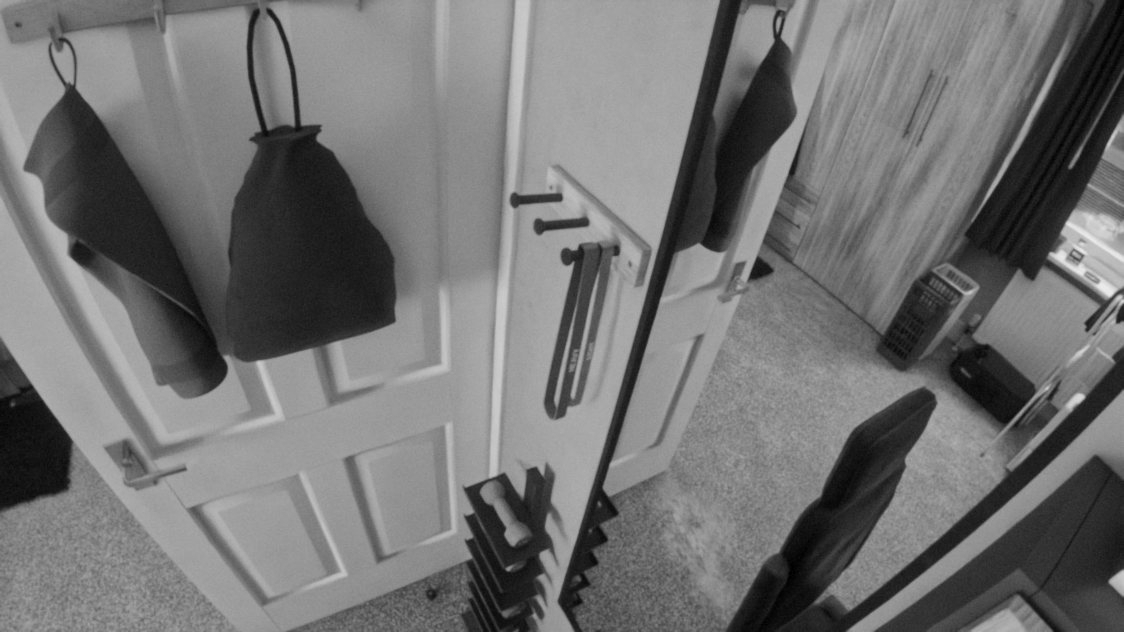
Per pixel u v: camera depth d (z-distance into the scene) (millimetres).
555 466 1103
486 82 826
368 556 1534
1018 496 330
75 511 1745
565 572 1226
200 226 742
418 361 1145
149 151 636
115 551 1671
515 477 1363
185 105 627
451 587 1796
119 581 1597
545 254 900
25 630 1391
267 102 687
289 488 1188
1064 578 213
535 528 1149
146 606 1558
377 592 1707
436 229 971
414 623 1685
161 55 581
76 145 527
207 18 577
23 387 2091
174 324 720
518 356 1124
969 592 266
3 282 611
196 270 773
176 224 715
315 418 1089
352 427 1161
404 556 1636
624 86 611
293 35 647
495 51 800
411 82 771
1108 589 208
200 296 802
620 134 643
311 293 774
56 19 478
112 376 802
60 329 697
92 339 747
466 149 886
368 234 779
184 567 1162
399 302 1021
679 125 552
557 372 824
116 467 896
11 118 516
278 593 1445
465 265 1041
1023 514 329
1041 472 313
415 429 1273
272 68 665
